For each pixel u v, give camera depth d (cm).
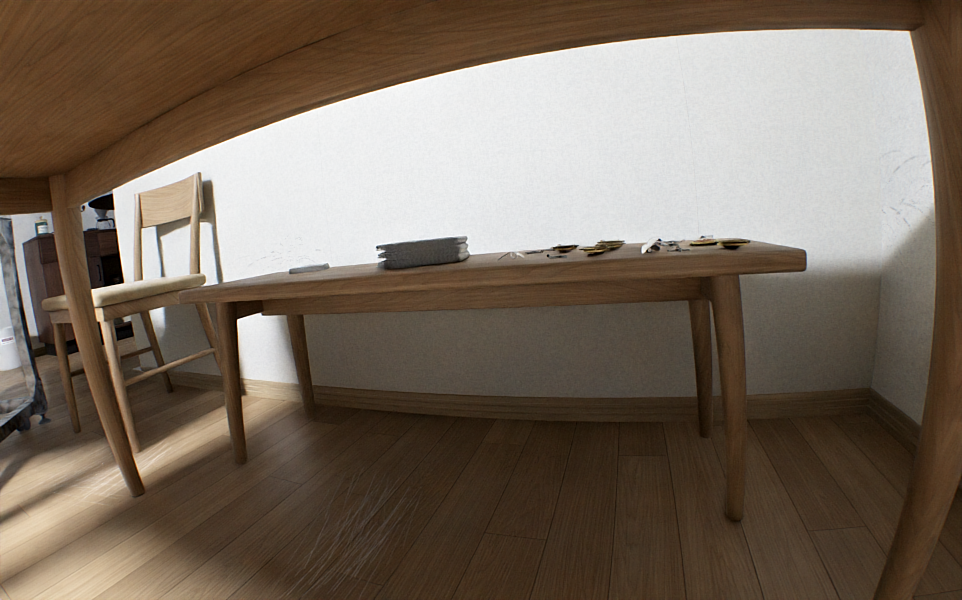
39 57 24.9
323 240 115.1
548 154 91.1
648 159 84.0
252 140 118.5
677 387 90.0
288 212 117.8
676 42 77.0
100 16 23.2
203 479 82.0
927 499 25.1
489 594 49.7
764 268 47.6
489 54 32.2
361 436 102.0
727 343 53.3
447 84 95.7
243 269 128.1
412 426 105.8
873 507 47.3
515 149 93.3
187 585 50.2
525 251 86.3
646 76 80.7
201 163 128.0
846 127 67.5
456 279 61.7
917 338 57.3
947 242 22.8
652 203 85.4
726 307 52.8
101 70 31.1
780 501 56.1
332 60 37.0
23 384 160.3
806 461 64.2
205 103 43.7
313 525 66.9
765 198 76.8
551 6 29.8
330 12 32.3
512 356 102.2
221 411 122.9
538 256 69.8
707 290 59.8
